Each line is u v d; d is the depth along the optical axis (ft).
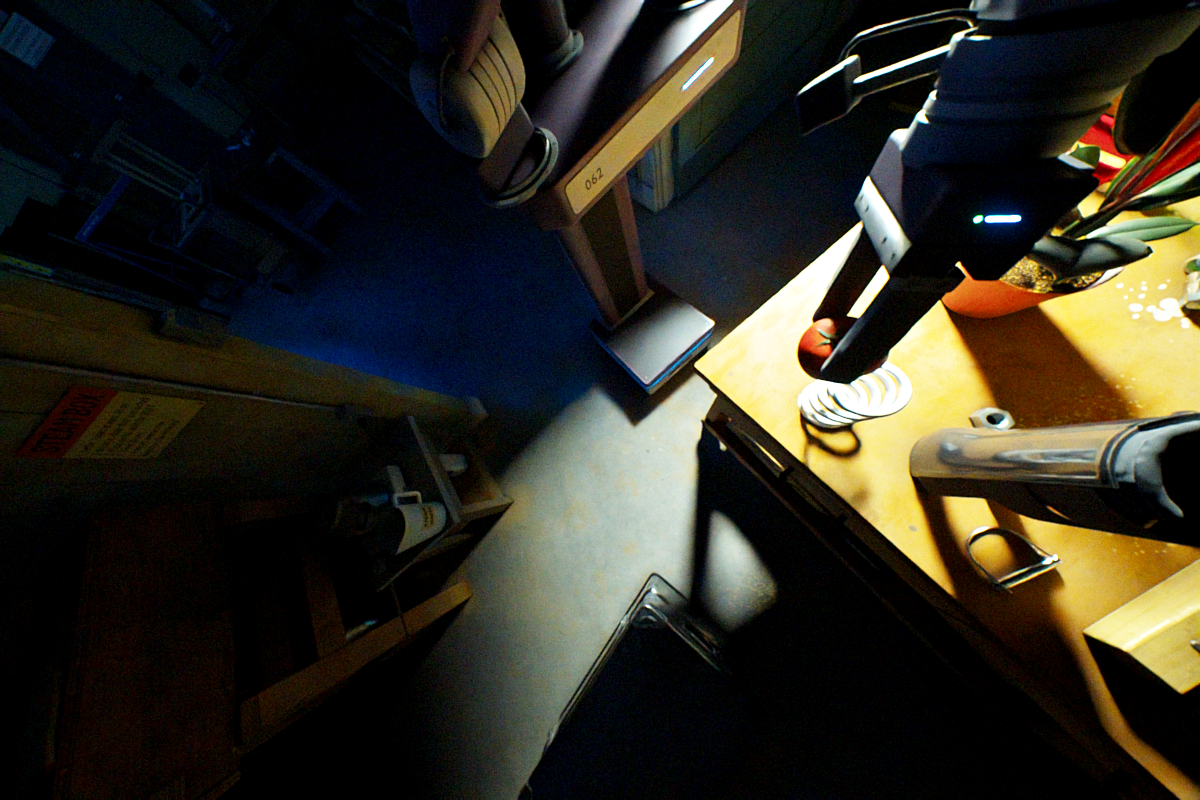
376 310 8.154
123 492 2.873
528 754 4.150
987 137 0.449
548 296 6.089
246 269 11.311
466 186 8.093
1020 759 2.718
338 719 5.377
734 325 4.606
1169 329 1.236
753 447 3.279
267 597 3.751
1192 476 0.784
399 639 3.738
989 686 2.459
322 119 13.393
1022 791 2.672
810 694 3.306
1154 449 0.714
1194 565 1.069
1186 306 1.223
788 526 3.747
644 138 1.430
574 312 5.755
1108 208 1.006
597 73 1.410
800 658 3.407
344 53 12.051
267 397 2.997
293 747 5.573
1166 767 1.001
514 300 6.401
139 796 1.973
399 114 10.692
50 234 10.163
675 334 4.100
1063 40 0.368
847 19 5.148
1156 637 1.001
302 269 10.380
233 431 3.081
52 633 2.316
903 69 0.494
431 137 9.448
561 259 6.213
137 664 2.292
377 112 11.426
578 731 3.061
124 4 9.834
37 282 1.896
